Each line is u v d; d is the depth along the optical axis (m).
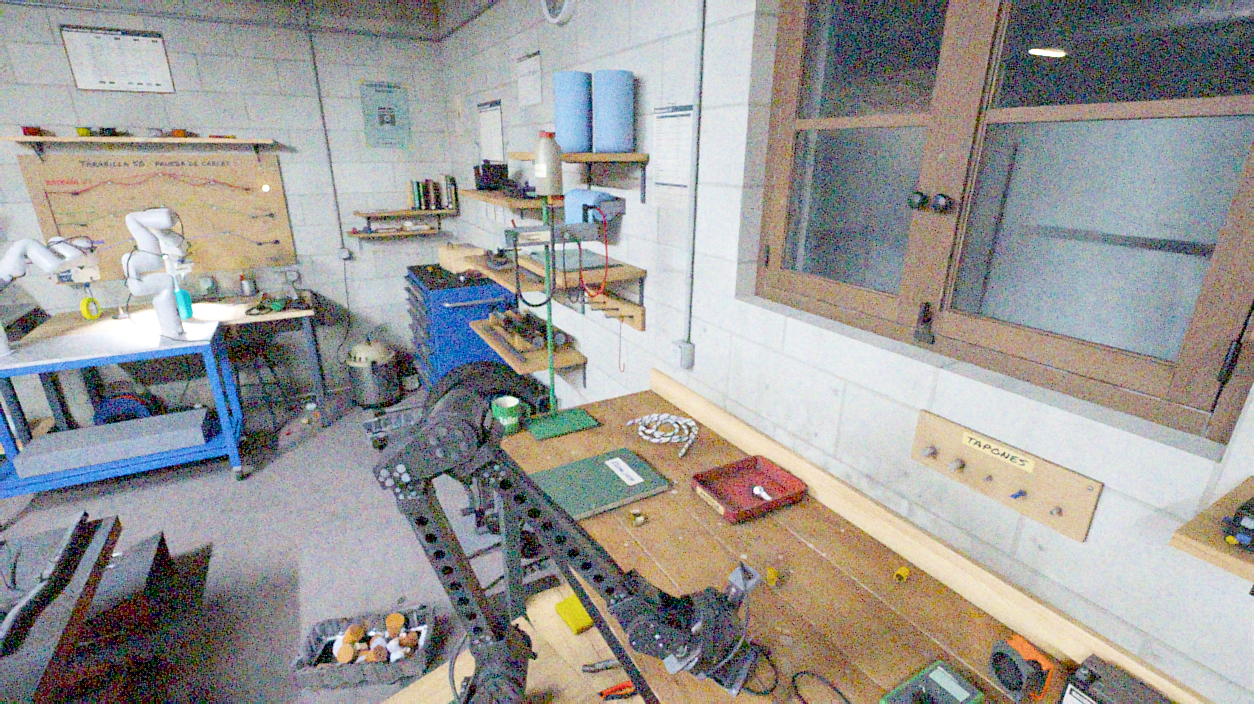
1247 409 0.725
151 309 3.368
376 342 3.850
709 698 0.889
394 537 2.609
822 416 1.361
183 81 3.274
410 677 1.919
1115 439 0.854
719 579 1.135
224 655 1.999
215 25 3.271
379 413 3.766
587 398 2.600
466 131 3.635
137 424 2.966
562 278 1.817
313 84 3.577
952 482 1.095
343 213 3.870
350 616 2.022
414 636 2.012
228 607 2.207
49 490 2.952
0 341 2.557
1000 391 0.989
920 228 1.143
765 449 1.533
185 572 2.388
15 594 1.529
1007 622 1.023
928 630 1.017
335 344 4.090
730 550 1.220
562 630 1.861
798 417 1.432
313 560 2.461
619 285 2.155
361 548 2.536
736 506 1.362
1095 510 0.889
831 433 1.344
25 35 2.925
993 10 0.957
